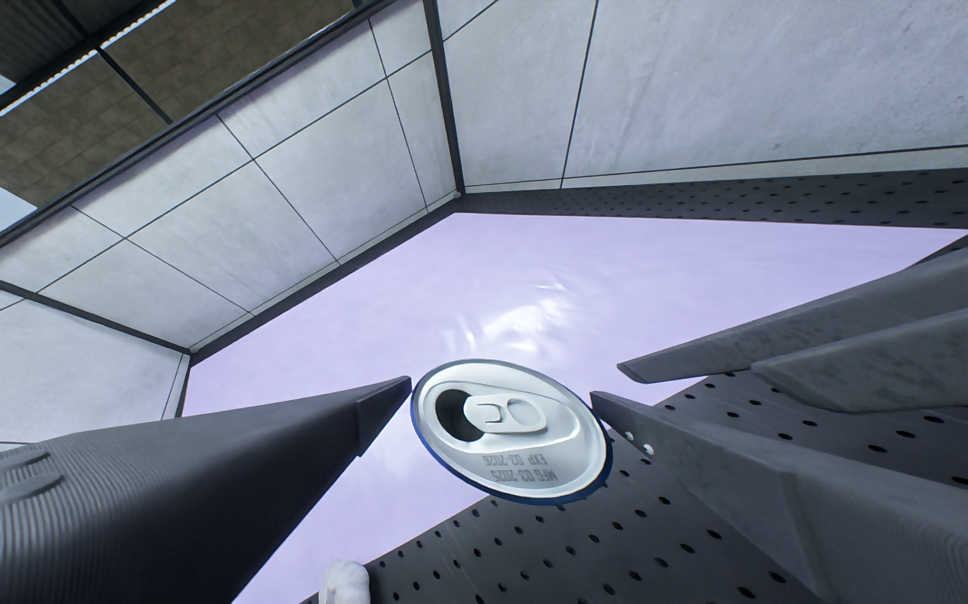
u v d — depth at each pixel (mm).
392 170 692
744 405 209
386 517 263
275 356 602
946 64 235
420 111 617
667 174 432
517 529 222
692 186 409
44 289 576
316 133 567
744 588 157
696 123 367
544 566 194
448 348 389
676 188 421
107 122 2788
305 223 702
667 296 300
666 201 410
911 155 277
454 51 526
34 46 1558
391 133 627
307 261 790
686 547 178
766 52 291
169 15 2456
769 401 205
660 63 350
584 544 194
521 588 192
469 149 682
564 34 395
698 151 387
